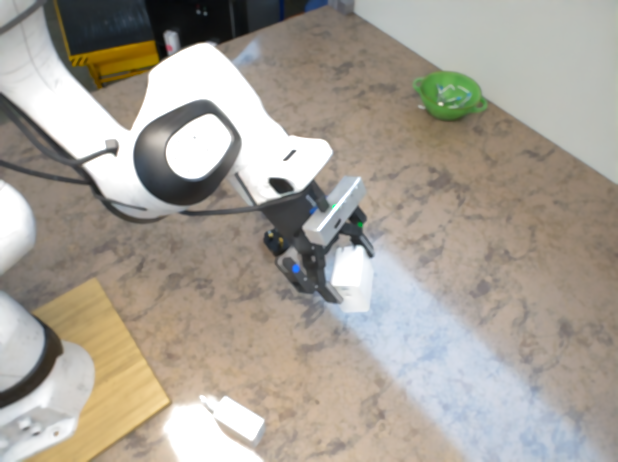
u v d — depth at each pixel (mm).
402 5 1247
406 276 849
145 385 695
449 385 731
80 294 779
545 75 1027
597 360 769
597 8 879
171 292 804
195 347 747
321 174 992
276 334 767
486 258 882
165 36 1386
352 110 1127
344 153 1035
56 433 649
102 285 805
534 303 828
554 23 956
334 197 508
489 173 1020
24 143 1002
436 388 727
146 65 2492
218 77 458
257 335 765
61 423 648
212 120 437
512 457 672
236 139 454
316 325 781
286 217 526
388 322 791
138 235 873
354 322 788
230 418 627
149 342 748
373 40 1319
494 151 1064
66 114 468
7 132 1020
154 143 406
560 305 829
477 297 830
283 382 720
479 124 1120
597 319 815
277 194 493
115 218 894
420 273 854
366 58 1263
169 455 650
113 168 457
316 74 1207
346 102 1144
